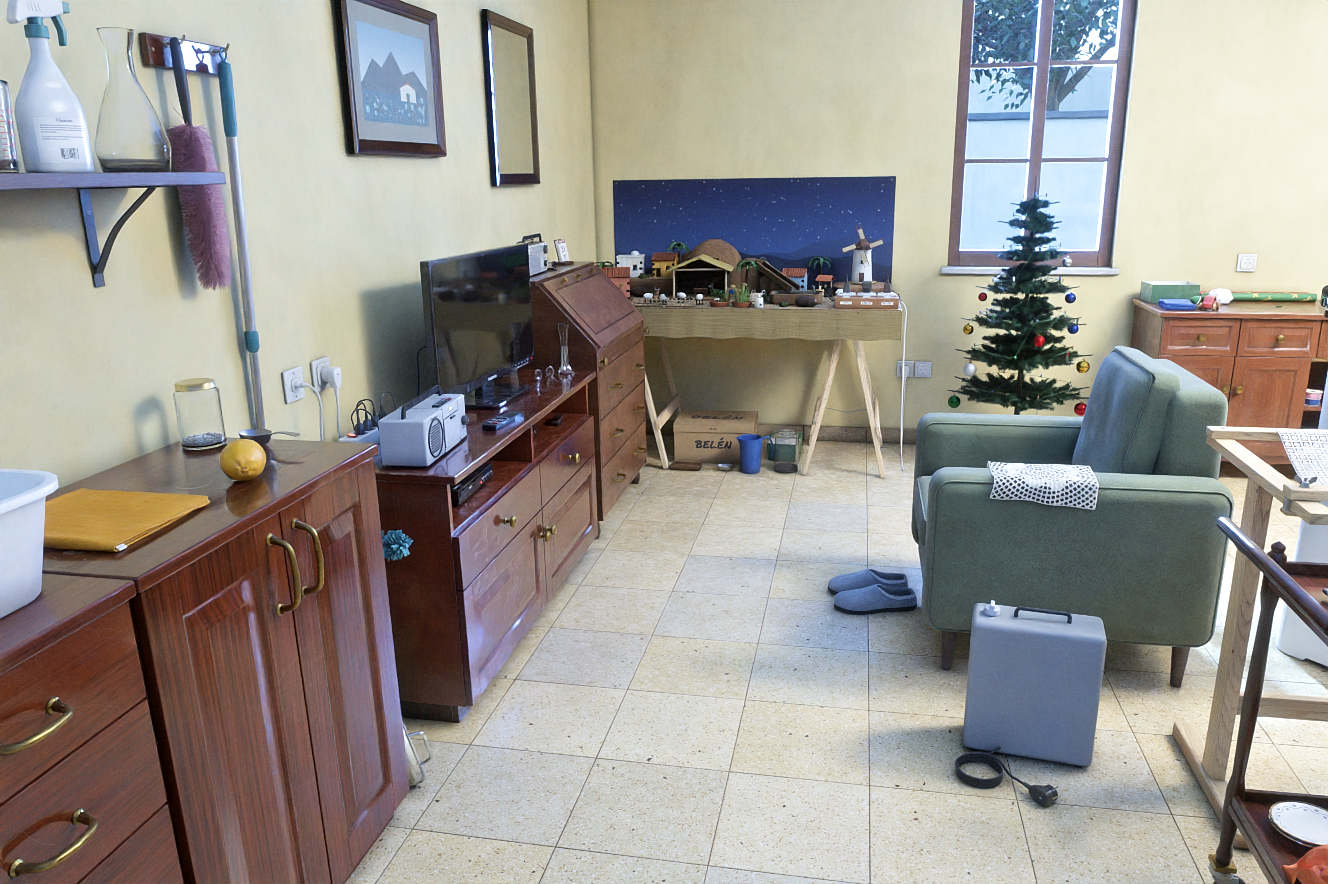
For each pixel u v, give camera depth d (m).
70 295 1.688
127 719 1.274
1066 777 2.247
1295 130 4.301
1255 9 4.204
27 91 1.466
